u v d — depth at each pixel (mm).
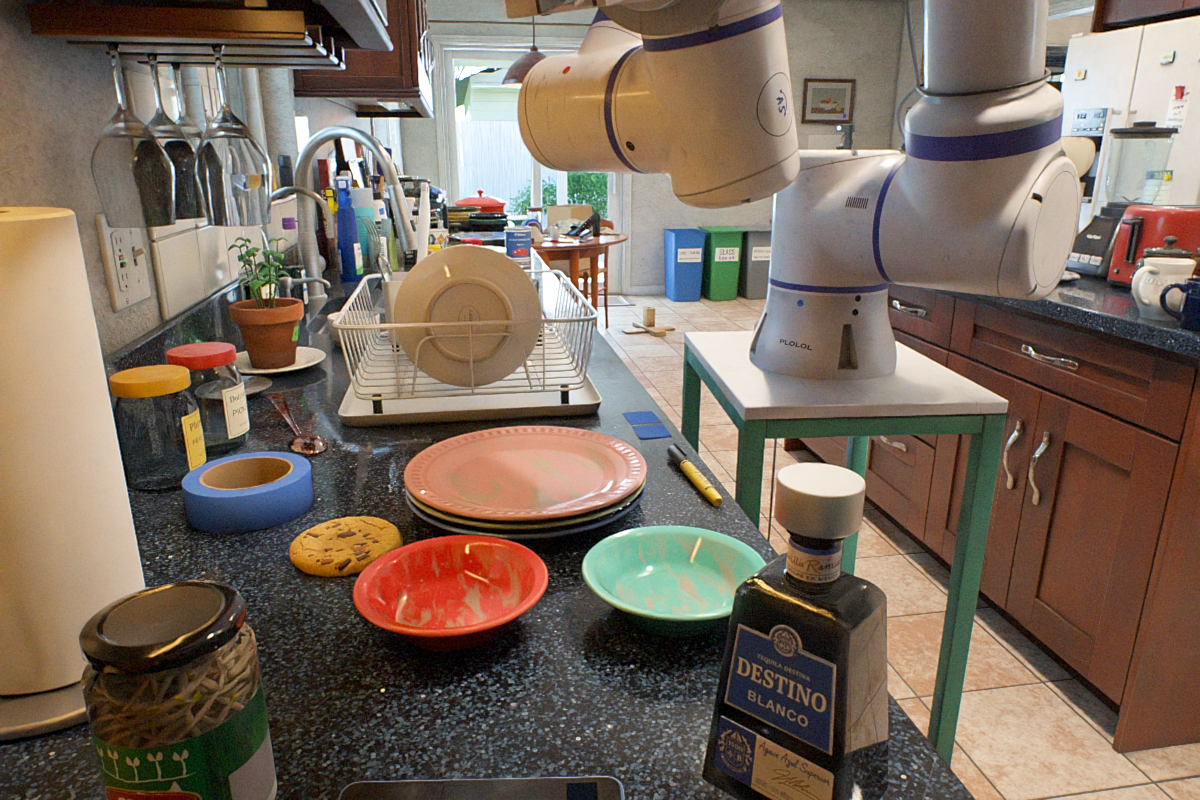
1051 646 1910
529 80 697
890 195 942
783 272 1064
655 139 606
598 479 766
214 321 1280
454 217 3291
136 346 972
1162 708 1711
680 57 551
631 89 608
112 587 505
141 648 336
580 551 684
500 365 1036
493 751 457
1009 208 848
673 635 563
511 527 665
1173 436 1551
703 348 1210
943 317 2271
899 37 6908
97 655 334
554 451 837
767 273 6897
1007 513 2043
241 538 707
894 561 2539
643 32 490
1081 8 4942
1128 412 1654
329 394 1123
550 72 681
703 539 637
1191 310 1498
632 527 727
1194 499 1560
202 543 698
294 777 438
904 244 936
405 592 596
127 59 965
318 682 516
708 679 519
